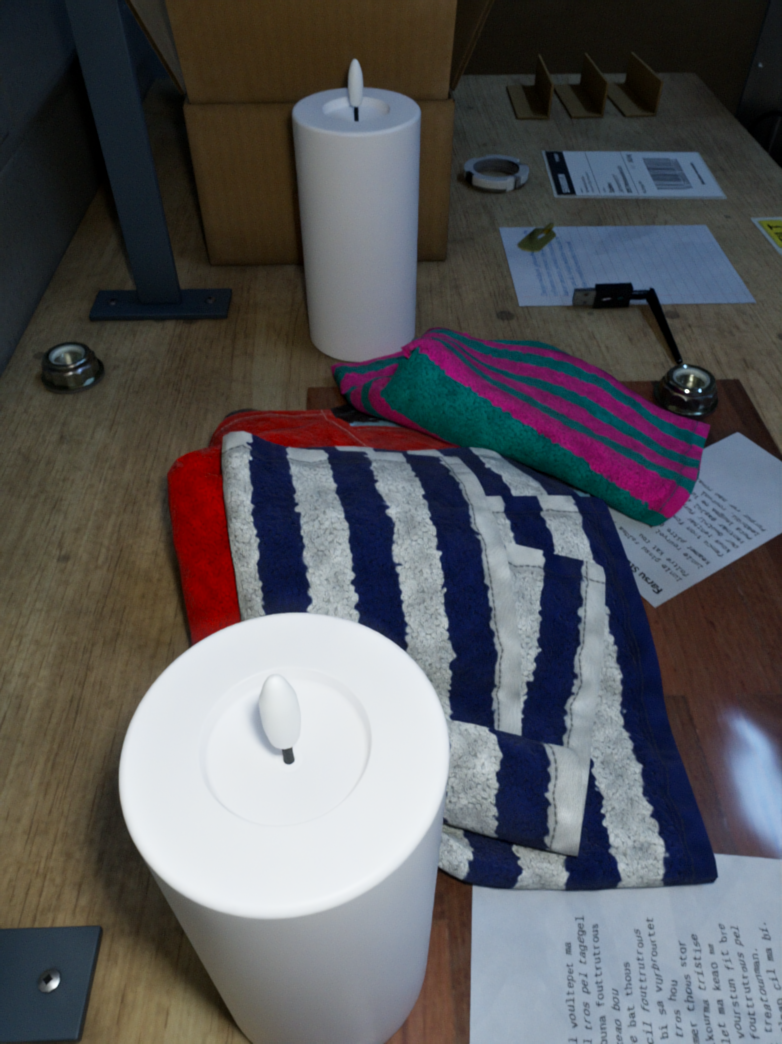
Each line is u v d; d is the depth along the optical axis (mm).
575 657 348
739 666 373
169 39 550
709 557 420
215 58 519
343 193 462
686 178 750
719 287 613
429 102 556
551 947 289
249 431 421
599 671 349
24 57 591
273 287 614
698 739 347
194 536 349
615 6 1628
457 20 579
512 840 295
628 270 631
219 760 184
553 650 347
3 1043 267
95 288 613
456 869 291
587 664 349
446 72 536
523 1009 275
